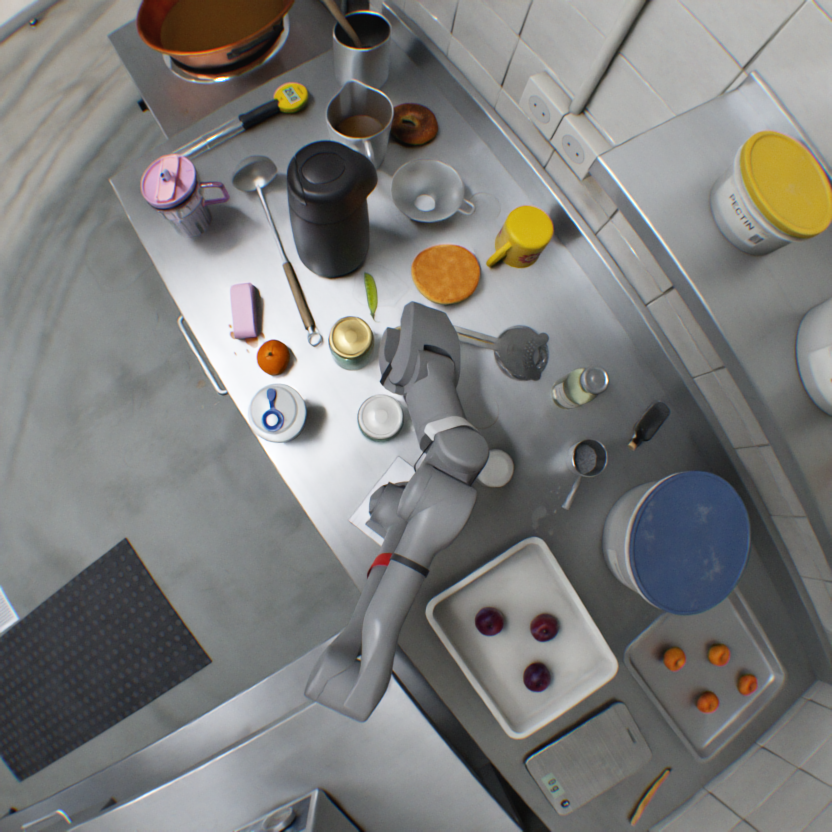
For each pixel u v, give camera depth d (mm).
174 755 1581
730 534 940
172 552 1843
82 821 950
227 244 1090
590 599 1078
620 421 1117
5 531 1789
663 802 1045
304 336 1084
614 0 623
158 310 1918
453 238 1126
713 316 514
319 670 611
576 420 1110
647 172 523
